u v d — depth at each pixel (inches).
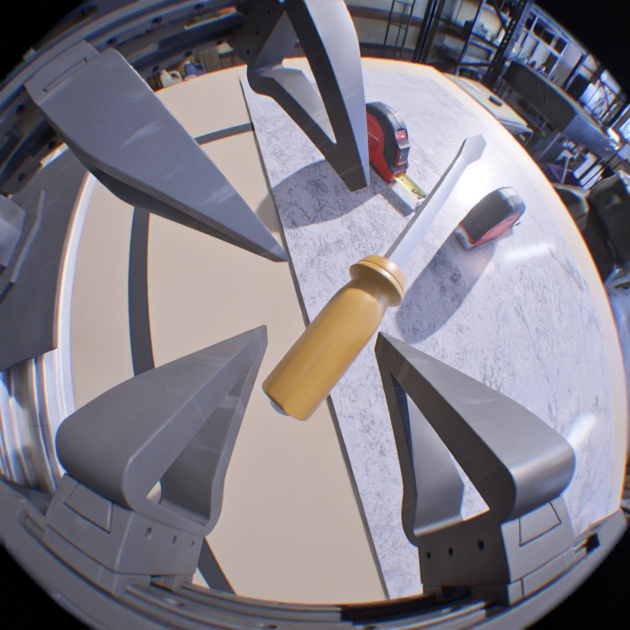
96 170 2.09
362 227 8.76
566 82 45.47
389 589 4.97
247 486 6.37
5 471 3.79
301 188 9.25
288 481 6.47
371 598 4.91
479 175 10.12
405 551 5.54
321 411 7.11
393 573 5.23
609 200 12.58
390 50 57.44
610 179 11.64
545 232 9.37
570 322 7.93
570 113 23.66
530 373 7.29
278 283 8.20
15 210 6.11
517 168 10.81
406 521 2.12
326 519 6.09
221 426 2.61
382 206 9.09
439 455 2.34
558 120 28.57
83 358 7.25
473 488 6.15
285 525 6.01
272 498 6.28
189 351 7.51
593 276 8.97
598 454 5.80
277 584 5.19
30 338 5.56
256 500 6.24
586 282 8.66
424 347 7.58
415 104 11.99
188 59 48.65
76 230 8.45
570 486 5.56
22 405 6.27
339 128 2.75
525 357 7.48
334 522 6.06
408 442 2.49
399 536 5.75
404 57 66.06
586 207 17.09
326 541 5.84
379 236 8.68
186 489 2.10
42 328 5.70
